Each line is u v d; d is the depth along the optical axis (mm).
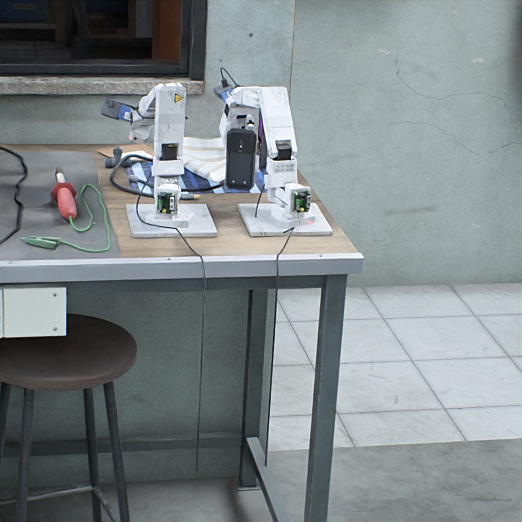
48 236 2584
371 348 4344
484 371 4232
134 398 3430
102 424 3439
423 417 3928
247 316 3406
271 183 2711
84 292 2523
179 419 3476
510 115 4680
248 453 3430
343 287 2613
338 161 4620
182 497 3459
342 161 4623
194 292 3354
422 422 3900
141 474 3514
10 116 3106
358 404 3982
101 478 3496
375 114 4584
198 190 2878
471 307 4695
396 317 4582
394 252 4787
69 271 2464
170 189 2608
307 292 4742
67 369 2675
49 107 3115
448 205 4760
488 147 4708
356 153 4622
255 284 2584
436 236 4796
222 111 3198
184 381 3439
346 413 3926
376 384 4109
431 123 4635
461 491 3558
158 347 3390
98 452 3402
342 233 2695
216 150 2997
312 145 4581
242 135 2861
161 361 3406
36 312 2497
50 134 3139
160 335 3379
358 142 4609
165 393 3441
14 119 3110
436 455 3727
